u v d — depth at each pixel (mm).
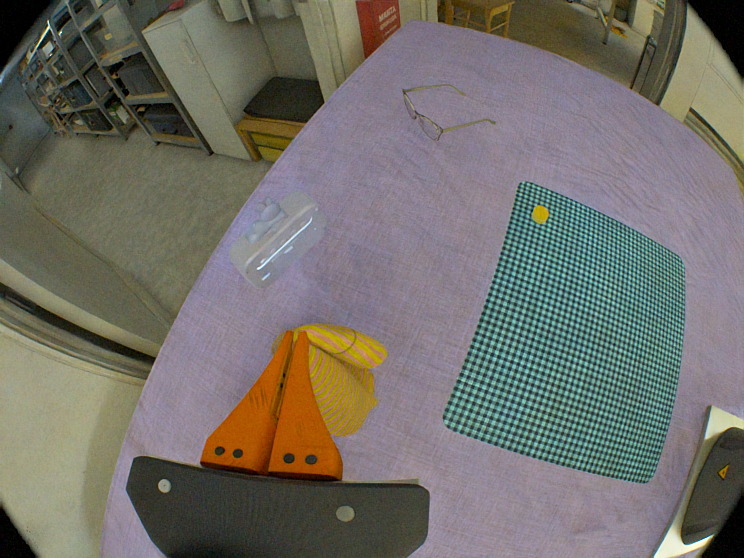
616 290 398
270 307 453
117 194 1872
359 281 452
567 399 356
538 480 324
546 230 447
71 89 1562
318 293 453
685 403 310
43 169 2606
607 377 356
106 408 519
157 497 85
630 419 326
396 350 412
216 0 854
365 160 533
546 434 344
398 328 422
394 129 556
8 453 218
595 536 270
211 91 1237
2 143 2155
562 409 353
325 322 436
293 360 161
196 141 1744
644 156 487
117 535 323
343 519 85
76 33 1007
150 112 1689
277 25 1205
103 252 1674
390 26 879
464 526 316
